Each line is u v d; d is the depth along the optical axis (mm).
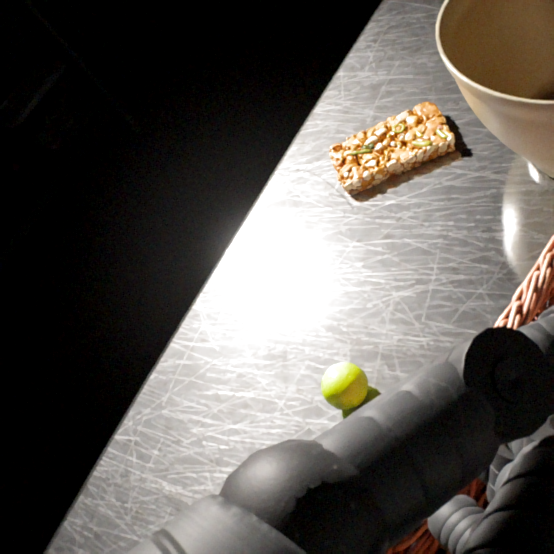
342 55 2153
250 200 1952
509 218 392
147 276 1982
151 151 2363
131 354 1829
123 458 430
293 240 468
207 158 2173
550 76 414
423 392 83
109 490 420
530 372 88
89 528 409
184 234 2009
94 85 2208
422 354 370
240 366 427
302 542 68
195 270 1896
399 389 86
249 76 2341
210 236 1947
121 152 2463
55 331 2052
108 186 2371
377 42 554
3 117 2091
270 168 1992
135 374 1779
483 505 296
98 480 429
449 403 82
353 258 433
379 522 72
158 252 2020
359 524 70
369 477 75
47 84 2059
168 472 406
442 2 546
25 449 1821
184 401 433
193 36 2741
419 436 79
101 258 2145
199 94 2432
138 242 2096
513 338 90
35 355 2035
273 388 406
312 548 68
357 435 78
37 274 2282
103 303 2012
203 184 2103
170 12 2797
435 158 448
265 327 436
